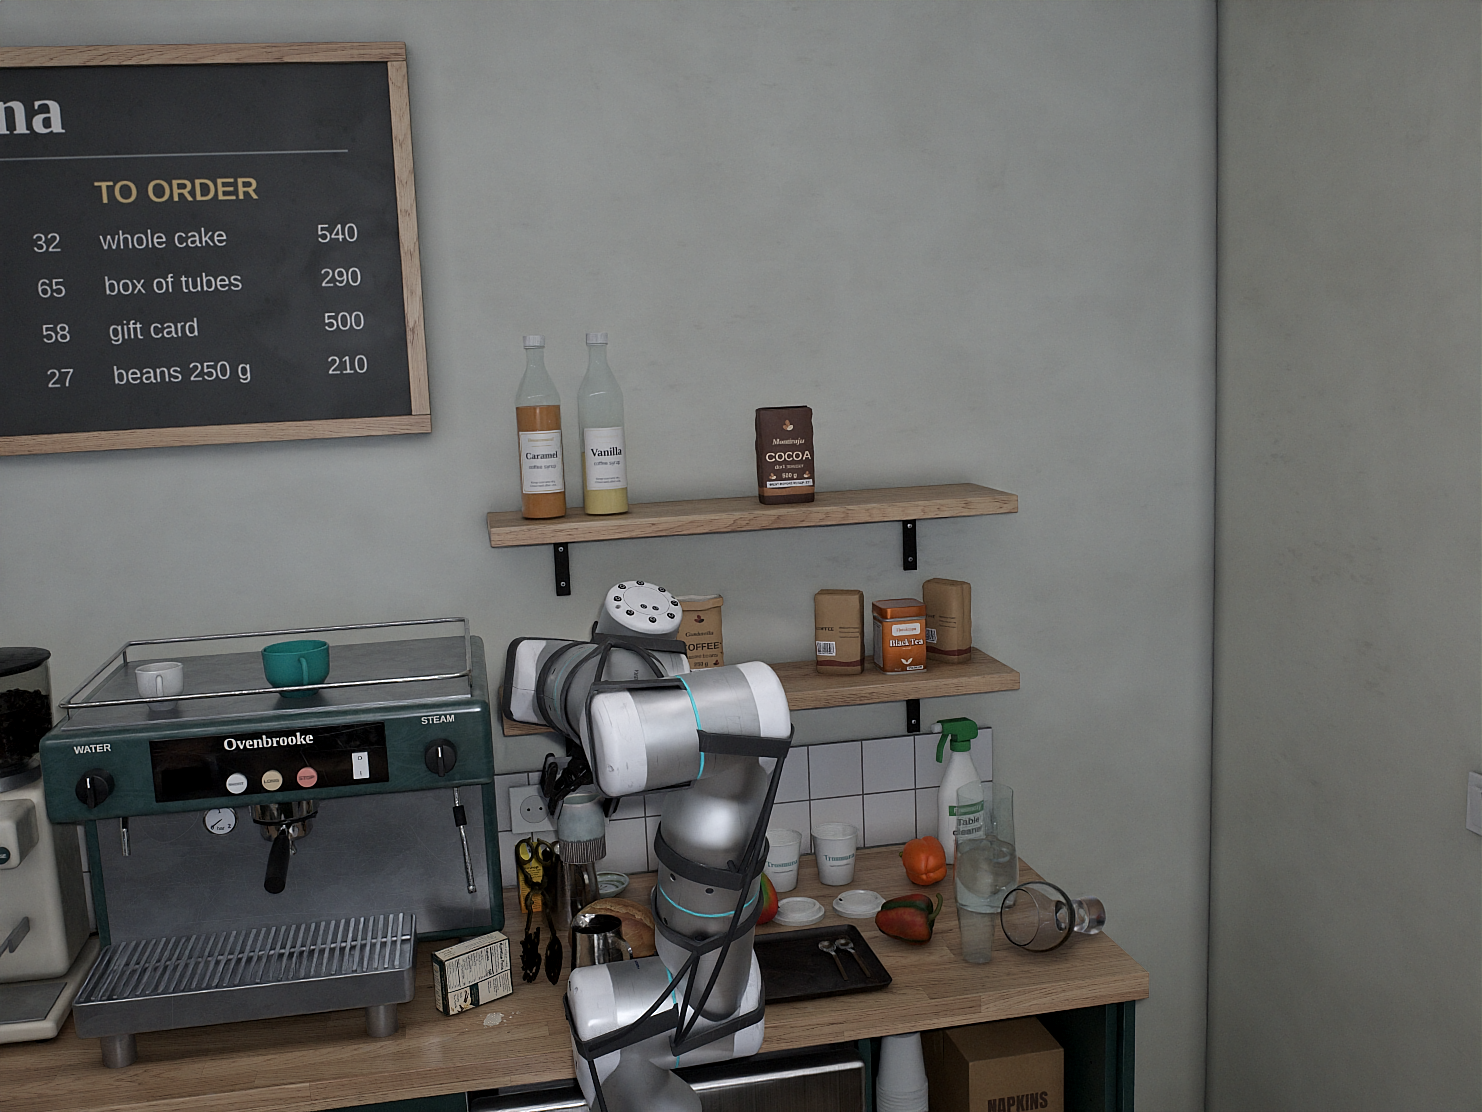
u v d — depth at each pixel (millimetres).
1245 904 2654
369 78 2254
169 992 1866
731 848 1355
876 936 2230
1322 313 2290
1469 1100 2056
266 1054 1920
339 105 2251
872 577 2556
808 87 2408
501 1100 1923
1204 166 2568
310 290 2283
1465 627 2006
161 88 2195
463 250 2335
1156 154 2547
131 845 2010
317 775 1884
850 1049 2026
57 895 2077
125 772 1837
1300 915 2473
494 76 2305
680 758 1294
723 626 2514
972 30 2449
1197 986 2813
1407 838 2166
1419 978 2156
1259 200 2445
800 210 2435
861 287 2476
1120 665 2678
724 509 2307
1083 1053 2219
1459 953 2061
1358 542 2240
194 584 2327
